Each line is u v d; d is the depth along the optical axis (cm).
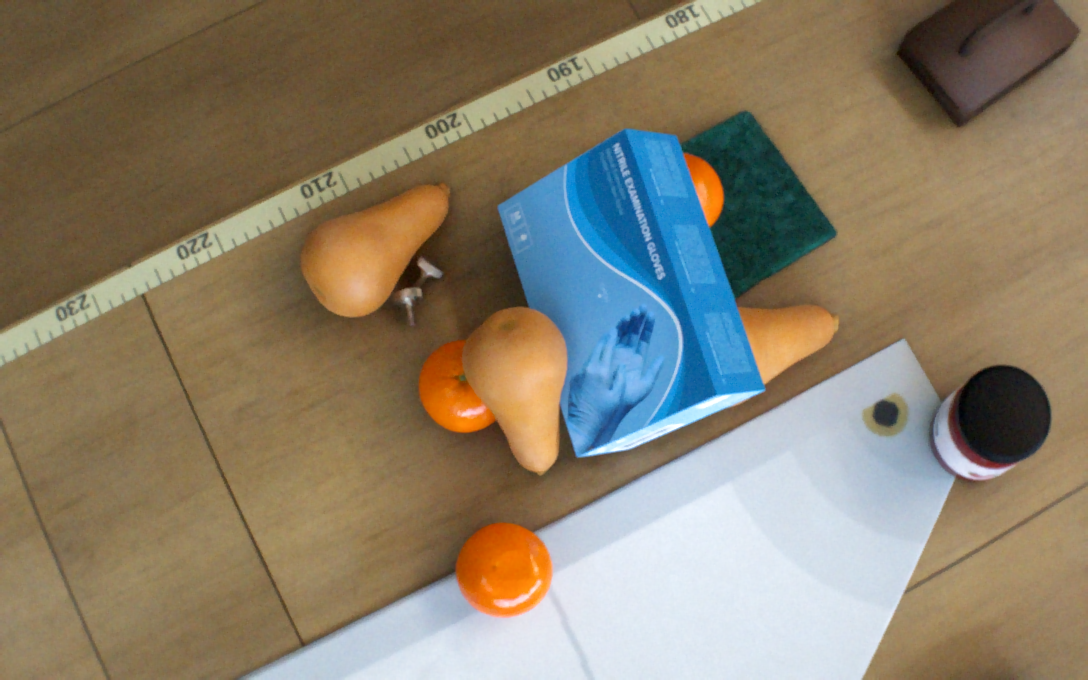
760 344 93.8
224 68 173.7
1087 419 98.1
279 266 101.2
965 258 101.4
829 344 99.6
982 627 94.1
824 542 95.7
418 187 100.0
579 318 92.6
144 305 100.5
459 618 94.4
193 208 168.6
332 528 96.1
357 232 95.3
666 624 94.3
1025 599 94.6
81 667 93.3
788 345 95.4
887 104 104.7
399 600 94.6
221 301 100.5
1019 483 96.8
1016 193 102.8
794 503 96.5
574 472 97.2
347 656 93.6
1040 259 101.4
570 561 95.4
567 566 95.3
